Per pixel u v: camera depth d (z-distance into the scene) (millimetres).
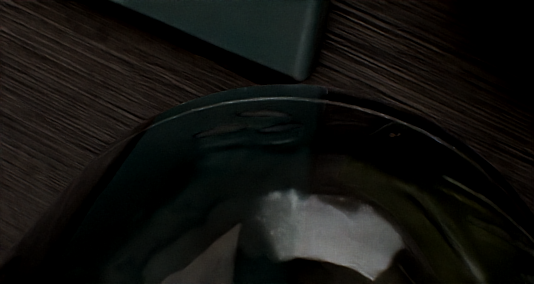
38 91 242
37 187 256
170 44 223
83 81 236
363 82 210
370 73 208
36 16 232
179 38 221
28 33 235
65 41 232
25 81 242
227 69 220
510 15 192
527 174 206
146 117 234
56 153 249
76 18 228
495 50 196
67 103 240
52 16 231
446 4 196
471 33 197
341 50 208
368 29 204
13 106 247
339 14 205
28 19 233
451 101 205
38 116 245
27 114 246
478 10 194
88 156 245
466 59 199
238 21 206
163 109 231
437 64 202
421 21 199
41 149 250
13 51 239
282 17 202
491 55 197
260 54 208
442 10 197
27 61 239
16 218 264
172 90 228
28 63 239
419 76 205
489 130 204
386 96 209
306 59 205
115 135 239
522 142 203
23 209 261
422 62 203
